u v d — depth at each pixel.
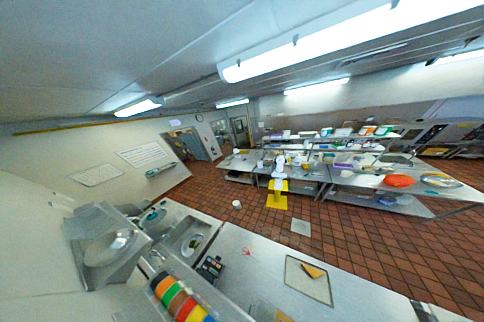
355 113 3.376
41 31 0.304
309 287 0.800
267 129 4.276
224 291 0.845
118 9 0.280
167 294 0.501
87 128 1.854
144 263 0.943
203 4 0.303
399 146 3.526
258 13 0.360
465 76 1.750
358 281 0.792
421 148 2.888
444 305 1.042
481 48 1.417
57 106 0.997
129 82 0.733
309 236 1.734
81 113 1.469
